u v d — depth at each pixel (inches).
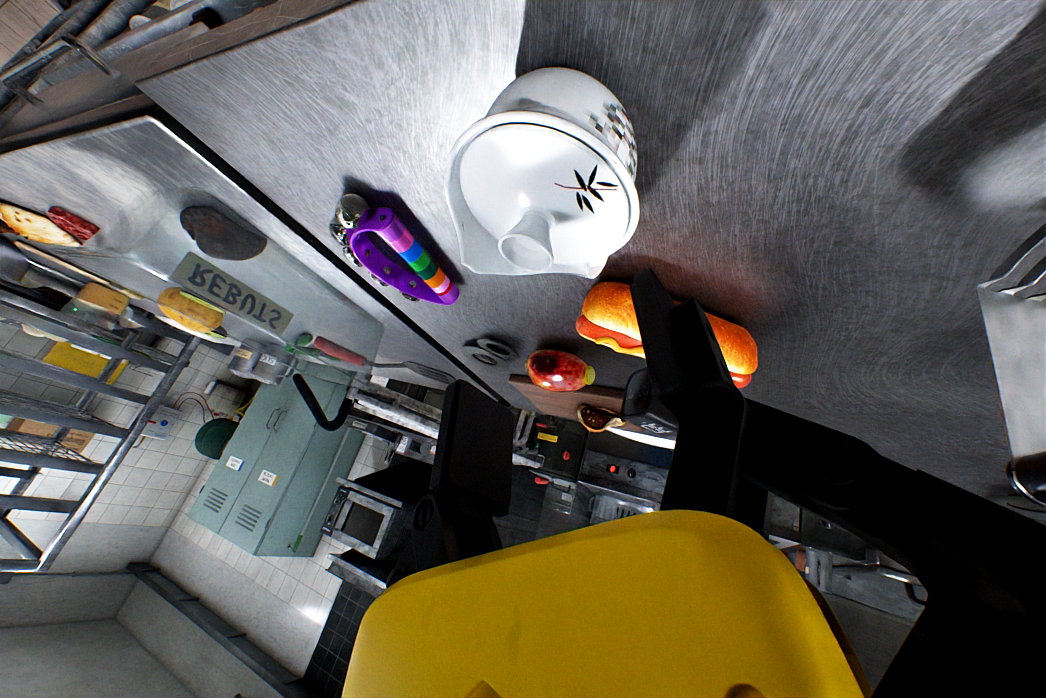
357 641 3.63
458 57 7.87
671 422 17.22
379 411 67.23
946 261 8.66
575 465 75.76
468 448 5.26
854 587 74.65
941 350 11.25
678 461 3.09
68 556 130.28
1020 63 5.61
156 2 41.36
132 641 132.26
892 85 6.20
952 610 2.09
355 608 110.25
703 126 7.59
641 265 11.89
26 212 25.74
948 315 10.02
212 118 11.96
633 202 6.81
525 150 6.35
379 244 15.70
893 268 9.21
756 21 5.98
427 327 22.75
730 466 2.82
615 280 12.99
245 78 10.14
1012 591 2.00
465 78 8.22
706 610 2.03
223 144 12.96
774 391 16.60
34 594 125.05
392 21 7.65
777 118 7.07
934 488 2.34
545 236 7.00
